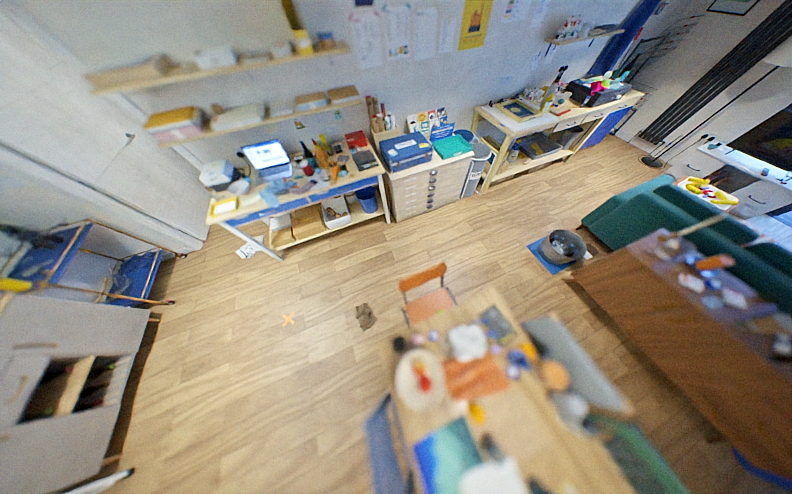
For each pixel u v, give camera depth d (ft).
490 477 2.593
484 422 2.779
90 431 4.153
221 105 4.638
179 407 5.002
